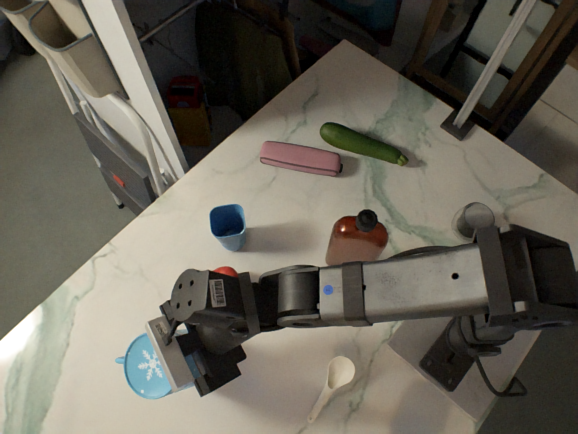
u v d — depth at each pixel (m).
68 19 0.767
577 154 1.249
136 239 0.839
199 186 0.888
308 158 0.873
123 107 0.912
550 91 1.160
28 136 1.919
